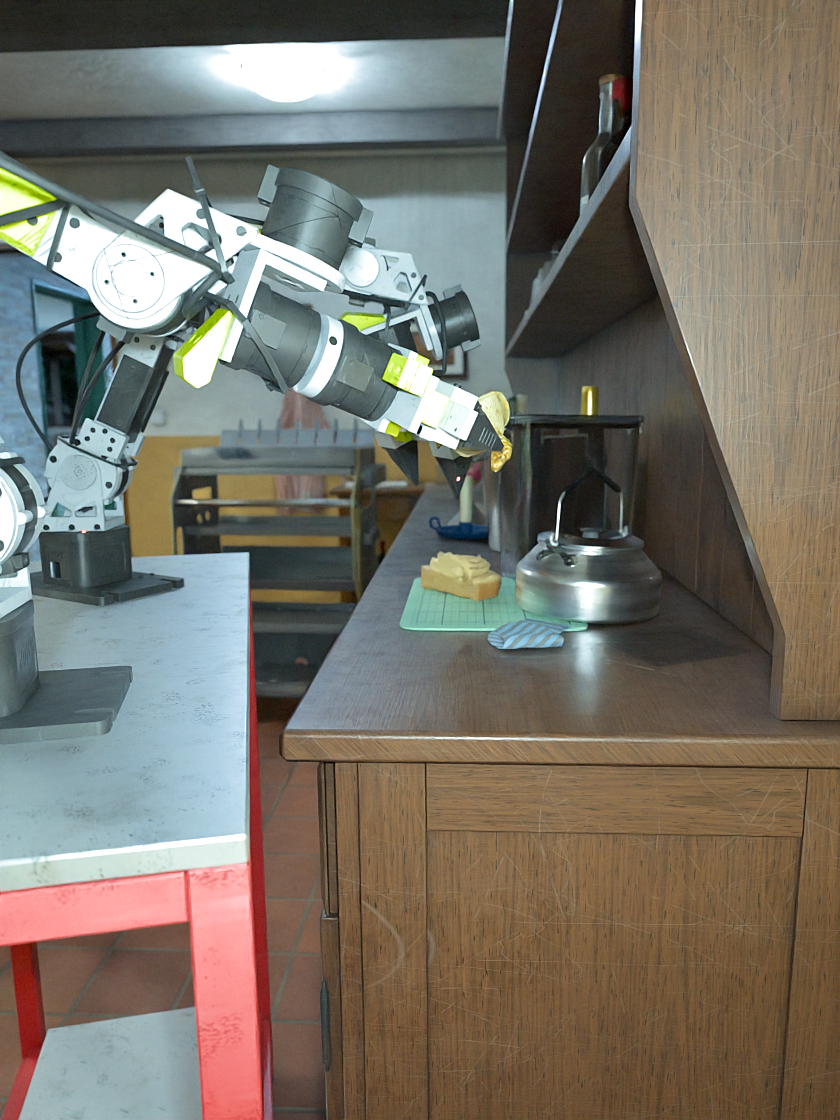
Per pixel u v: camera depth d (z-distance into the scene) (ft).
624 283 3.971
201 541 10.296
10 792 1.516
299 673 10.768
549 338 6.809
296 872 6.804
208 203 1.791
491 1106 2.328
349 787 2.177
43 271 18.193
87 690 1.981
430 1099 2.334
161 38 8.069
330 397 1.892
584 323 5.705
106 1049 3.835
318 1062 4.801
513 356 8.874
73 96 10.572
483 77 10.075
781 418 2.015
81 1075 3.685
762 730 2.088
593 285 4.025
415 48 9.265
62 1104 3.530
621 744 2.065
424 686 2.447
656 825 2.135
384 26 7.855
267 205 1.818
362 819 2.173
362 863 2.196
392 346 2.026
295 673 10.769
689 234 1.950
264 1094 4.038
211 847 1.345
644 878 2.180
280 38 8.088
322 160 13.161
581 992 2.250
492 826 2.159
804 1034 2.220
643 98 1.903
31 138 11.420
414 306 3.195
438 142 11.267
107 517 3.353
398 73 9.938
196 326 3.170
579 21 3.665
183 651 2.421
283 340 1.779
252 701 4.215
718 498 3.303
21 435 17.326
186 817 1.416
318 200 1.731
